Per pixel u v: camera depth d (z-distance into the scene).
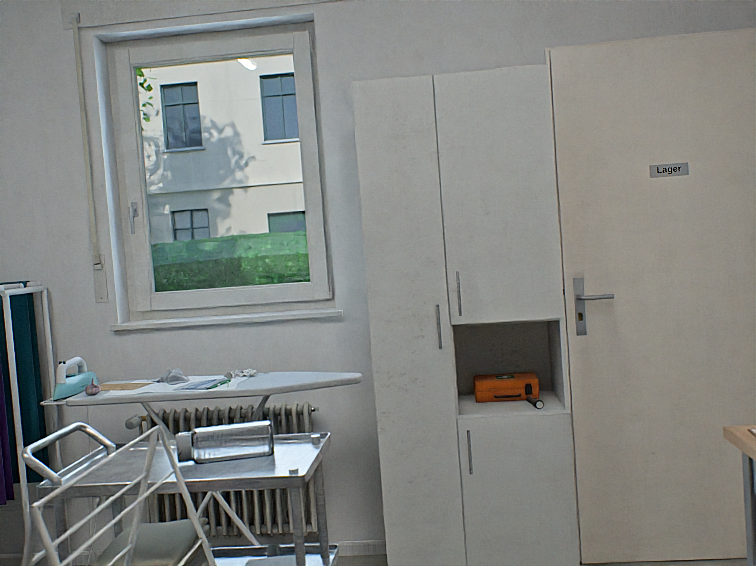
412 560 3.065
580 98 3.141
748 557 1.879
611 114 3.134
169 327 3.555
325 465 3.523
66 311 3.595
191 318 3.611
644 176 3.135
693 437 3.172
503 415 3.022
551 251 2.953
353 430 3.502
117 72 3.627
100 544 3.641
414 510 3.054
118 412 3.598
